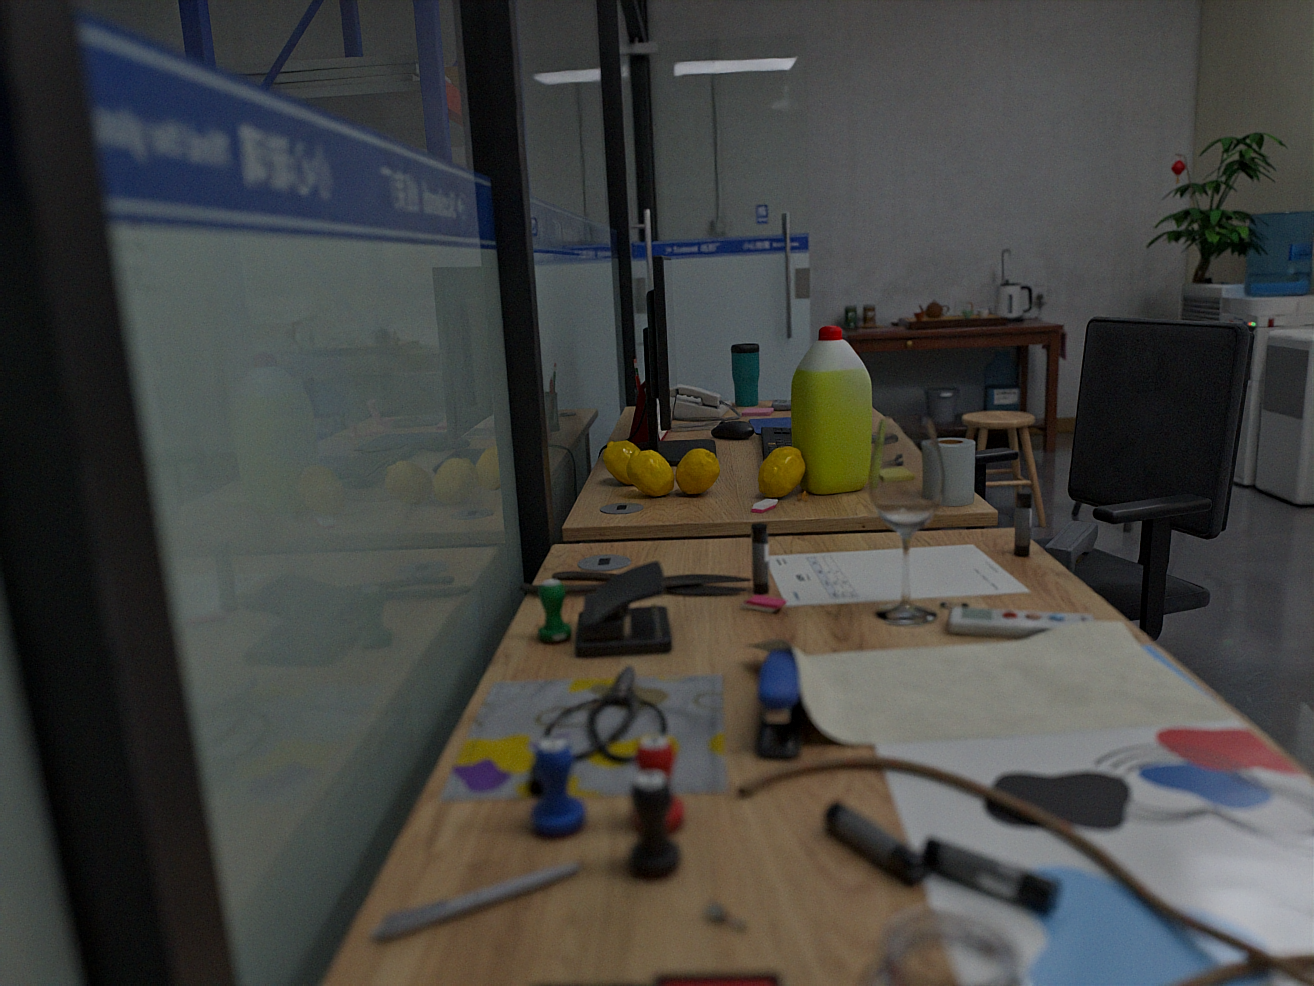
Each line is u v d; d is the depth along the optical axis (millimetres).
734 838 714
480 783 808
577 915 637
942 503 1619
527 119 1673
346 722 782
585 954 600
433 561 1046
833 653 1037
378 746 854
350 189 837
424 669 962
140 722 423
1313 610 3047
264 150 647
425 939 621
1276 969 538
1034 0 5615
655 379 1951
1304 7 4630
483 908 649
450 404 1140
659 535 1605
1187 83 5677
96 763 420
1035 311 6006
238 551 614
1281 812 706
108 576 405
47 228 374
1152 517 1781
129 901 435
